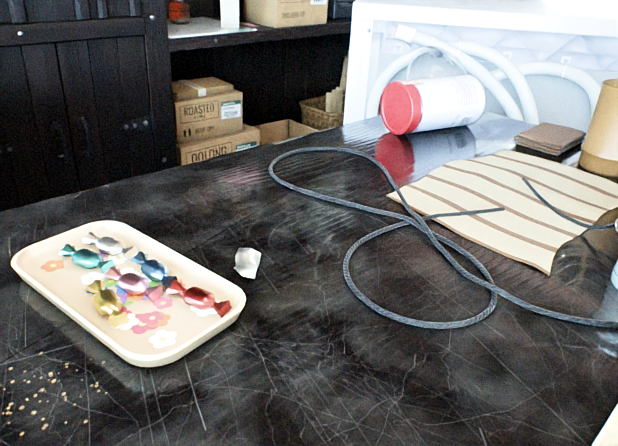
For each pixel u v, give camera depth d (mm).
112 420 300
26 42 1372
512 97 1049
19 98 1426
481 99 770
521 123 836
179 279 417
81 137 1580
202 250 464
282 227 507
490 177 631
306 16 2000
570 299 422
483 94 771
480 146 733
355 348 361
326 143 719
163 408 309
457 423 308
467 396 327
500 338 376
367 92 1104
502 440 299
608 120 631
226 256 457
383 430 301
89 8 1448
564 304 415
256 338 366
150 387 323
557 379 343
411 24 1031
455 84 756
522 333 382
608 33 961
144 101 1670
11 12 1331
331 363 347
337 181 608
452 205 563
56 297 373
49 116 1496
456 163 667
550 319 398
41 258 434
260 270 440
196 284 411
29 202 1550
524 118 1016
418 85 732
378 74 1083
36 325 369
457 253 477
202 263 446
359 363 348
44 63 1435
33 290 404
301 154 678
